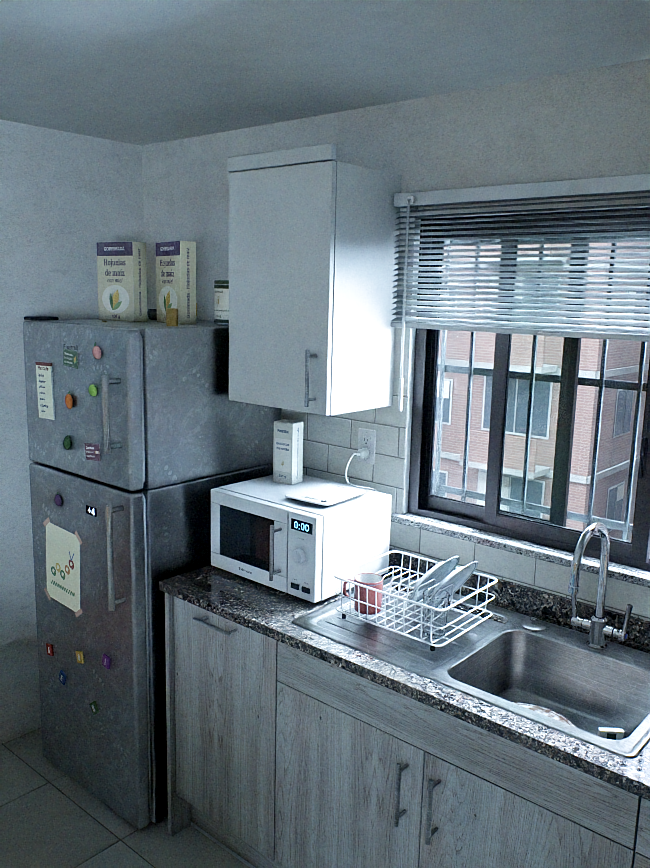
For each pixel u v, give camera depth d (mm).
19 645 3112
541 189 2051
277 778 2239
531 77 2082
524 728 1656
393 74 2085
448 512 2528
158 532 2461
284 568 2321
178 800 2607
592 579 2155
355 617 2153
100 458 2443
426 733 1858
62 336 2507
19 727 3163
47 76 2185
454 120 2262
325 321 2236
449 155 2287
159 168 3166
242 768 2340
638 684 1938
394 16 1648
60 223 2997
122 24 1738
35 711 3209
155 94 2360
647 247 1904
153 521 2440
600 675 2000
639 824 1532
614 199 1940
